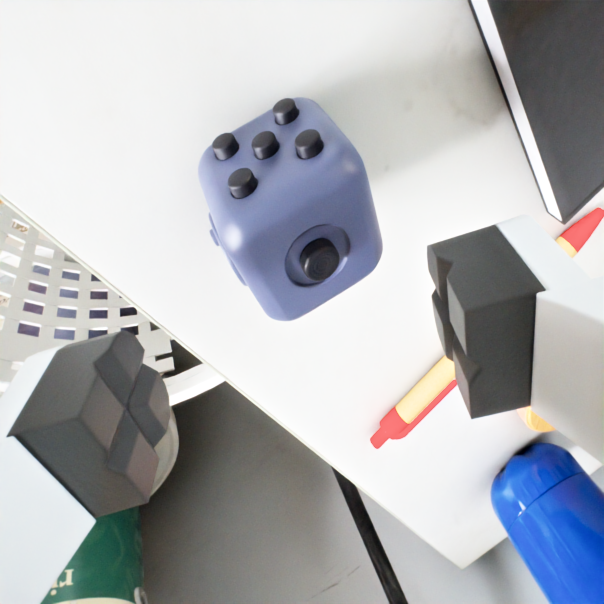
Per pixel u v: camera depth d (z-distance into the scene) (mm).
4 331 380
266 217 81
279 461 633
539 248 53
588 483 279
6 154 90
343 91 112
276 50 100
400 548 499
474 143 139
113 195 103
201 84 98
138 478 60
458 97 127
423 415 199
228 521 618
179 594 592
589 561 249
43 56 84
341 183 83
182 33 91
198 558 608
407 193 139
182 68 95
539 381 53
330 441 203
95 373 56
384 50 110
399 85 117
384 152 127
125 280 117
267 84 103
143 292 121
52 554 56
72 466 55
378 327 171
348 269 99
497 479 306
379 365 185
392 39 110
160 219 111
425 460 257
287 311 98
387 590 411
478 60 123
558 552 260
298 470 611
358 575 504
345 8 101
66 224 103
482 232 58
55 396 55
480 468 301
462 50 119
